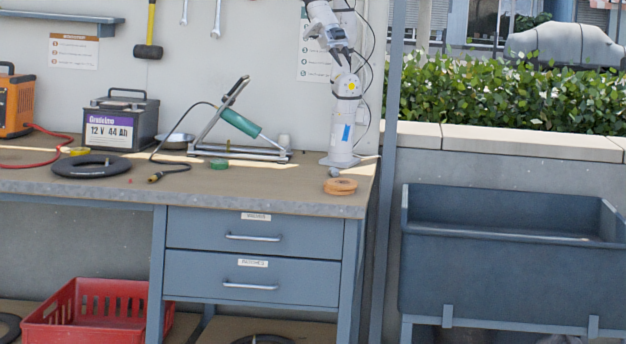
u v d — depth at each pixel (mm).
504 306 2000
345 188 1956
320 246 1918
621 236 2232
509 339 2439
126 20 2490
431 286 1998
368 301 2558
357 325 2498
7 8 2488
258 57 2496
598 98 3173
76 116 2502
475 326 2012
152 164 2143
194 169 2122
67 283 2308
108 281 2367
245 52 2496
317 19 1899
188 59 2496
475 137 2540
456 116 3174
